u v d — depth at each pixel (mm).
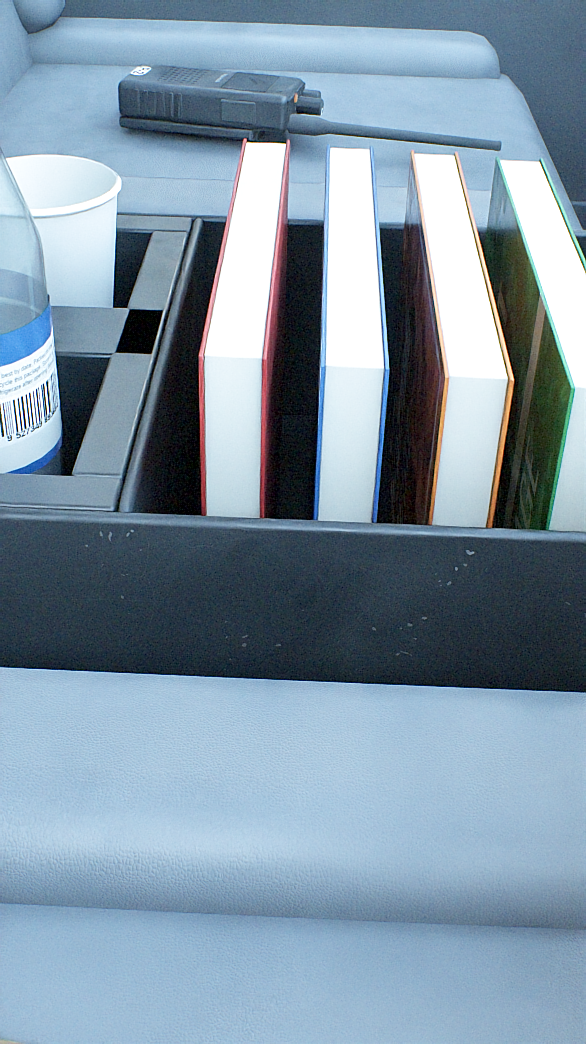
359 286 472
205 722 366
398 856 337
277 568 431
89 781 347
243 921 339
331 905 339
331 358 423
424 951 333
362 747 359
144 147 879
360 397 426
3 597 443
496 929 339
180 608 443
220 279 474
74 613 447
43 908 341
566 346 435
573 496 437
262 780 348
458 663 455
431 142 853
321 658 456
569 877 336
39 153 863
